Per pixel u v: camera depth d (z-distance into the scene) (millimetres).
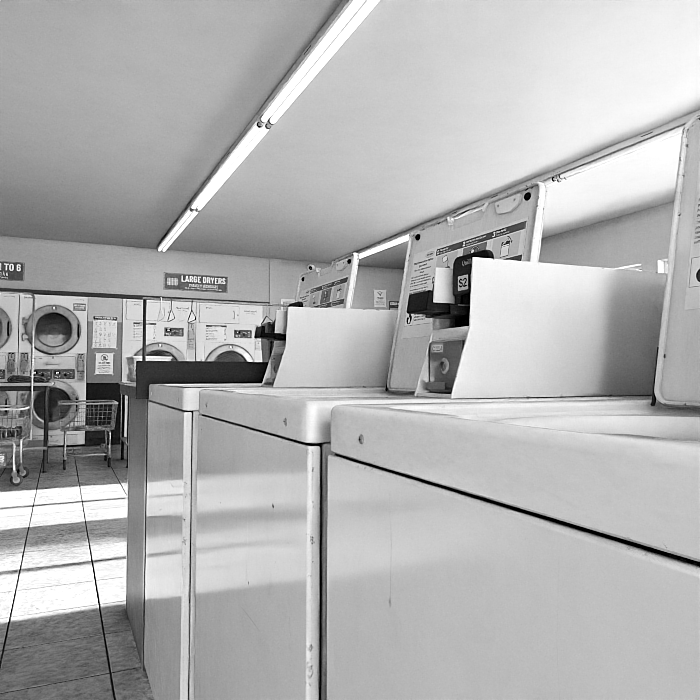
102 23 3074
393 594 545
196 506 1428
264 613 900
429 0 2877
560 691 361
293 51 3336
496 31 3136
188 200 6218
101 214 6776
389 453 556
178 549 1454
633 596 316
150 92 3828
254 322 9185
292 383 1540
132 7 2939
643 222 6524
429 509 494
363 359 1625
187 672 1407
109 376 8318
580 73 3571
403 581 529
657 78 3629
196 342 8816
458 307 888
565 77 3620
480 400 877
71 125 4342
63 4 2916
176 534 1483
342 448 651
